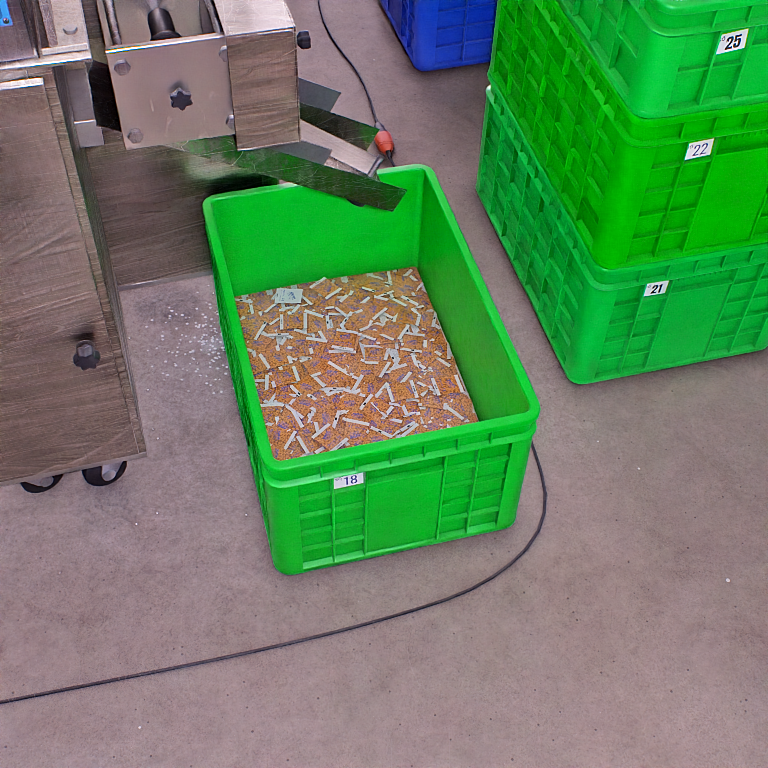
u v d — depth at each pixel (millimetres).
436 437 1547
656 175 1654
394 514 1684
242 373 1617
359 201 1742
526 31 1930
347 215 1977
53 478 1825
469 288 1789
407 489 1639
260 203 1903
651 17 1466
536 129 1954
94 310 1477
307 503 1608
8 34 1165
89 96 1554
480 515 1766
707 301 1920
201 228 1954
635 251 1775
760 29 1493
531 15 1894
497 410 1756
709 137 1604
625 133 1600
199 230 1956
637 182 1641
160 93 1335
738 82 1542
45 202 1322
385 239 2047
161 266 1996
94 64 1607
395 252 2079
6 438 1623
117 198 1853
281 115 1388
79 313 1474
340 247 2032
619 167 1636
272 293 2057
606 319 1878
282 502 1574
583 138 1752
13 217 1326
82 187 1357
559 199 1892
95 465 1751
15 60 1192
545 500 1847
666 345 1989
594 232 1795
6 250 1361
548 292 2062
